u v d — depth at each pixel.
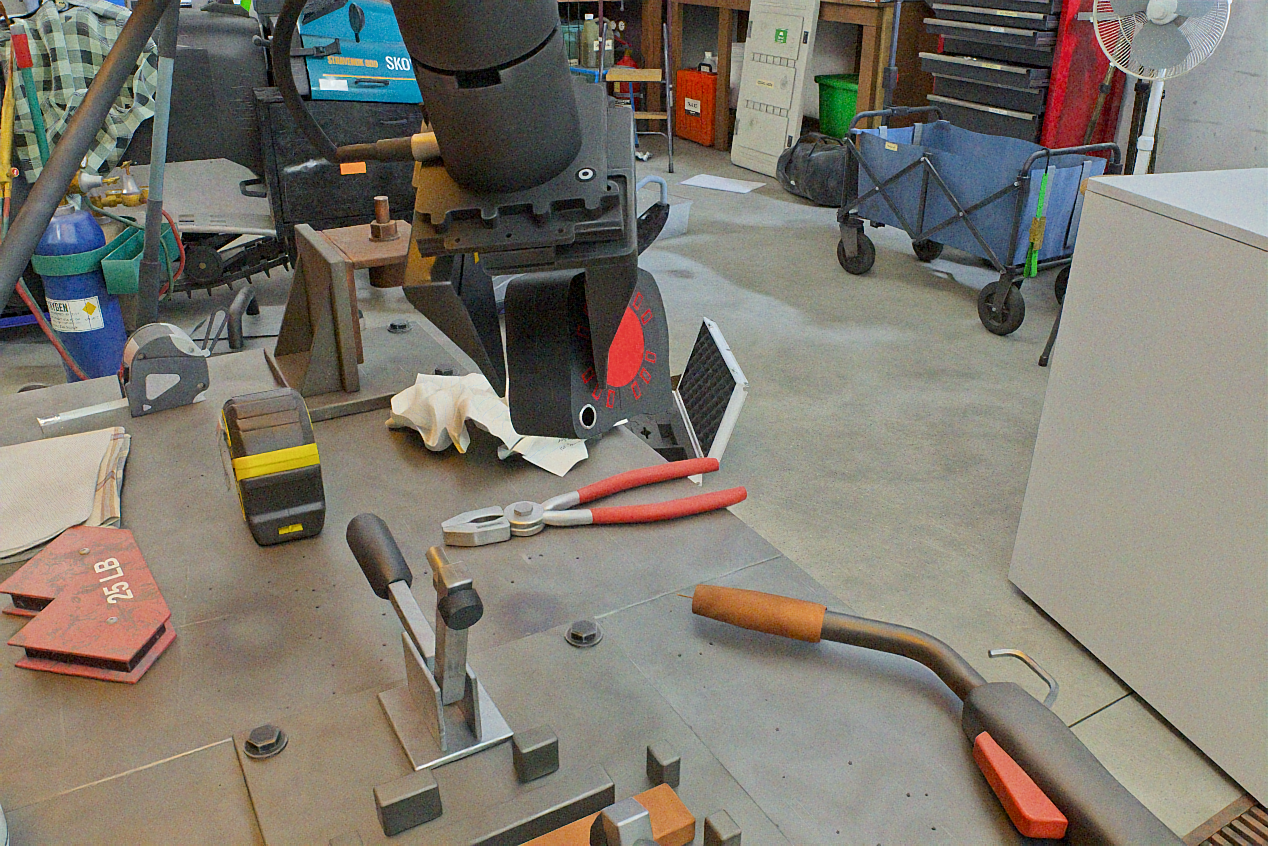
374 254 0.773
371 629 0.543
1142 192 1.576
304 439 0.602
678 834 0.401
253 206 3.216
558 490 0.680
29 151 2.845
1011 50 4.148
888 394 2.881
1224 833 1.468
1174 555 1.597
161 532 0.626
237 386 0.827
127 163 2.663
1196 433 1.523
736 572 0.596
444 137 0.374
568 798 0.410
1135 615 1.697
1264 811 1.512
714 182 5.249
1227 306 1.437
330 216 3.108
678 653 0.528
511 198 0.385
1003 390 2.917
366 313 3.435
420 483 0.686
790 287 3.732
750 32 5.388
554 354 0.449
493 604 0.565
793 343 3.227
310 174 3.007
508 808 0.405
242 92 3.066
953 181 3.332
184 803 0.430
